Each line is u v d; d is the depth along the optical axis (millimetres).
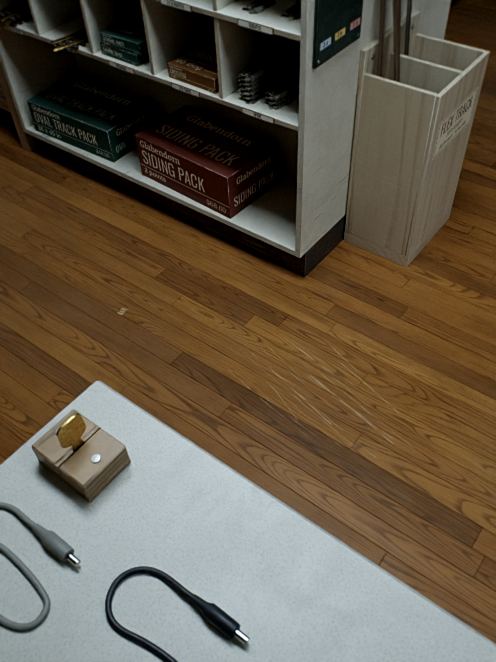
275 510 466
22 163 2432
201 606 413
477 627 1251
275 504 469
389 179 1796
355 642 403
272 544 449
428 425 1572
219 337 1793
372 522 1406
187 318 1847
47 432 490
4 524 466
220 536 454
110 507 472
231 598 424
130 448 506
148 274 1981
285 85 1628
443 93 1560
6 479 491
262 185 2012
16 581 437
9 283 1975
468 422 1574
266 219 1955
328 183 1793
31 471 495
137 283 1955
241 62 1653
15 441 1580
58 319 1862
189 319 1844
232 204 1932
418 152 1684
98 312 1876
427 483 1465
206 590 429
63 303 1906
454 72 1640
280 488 1469
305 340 1774
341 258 2002
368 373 1688
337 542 448
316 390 1656
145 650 404
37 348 1788
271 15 1470
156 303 1893
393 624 410
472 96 1750
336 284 1922
